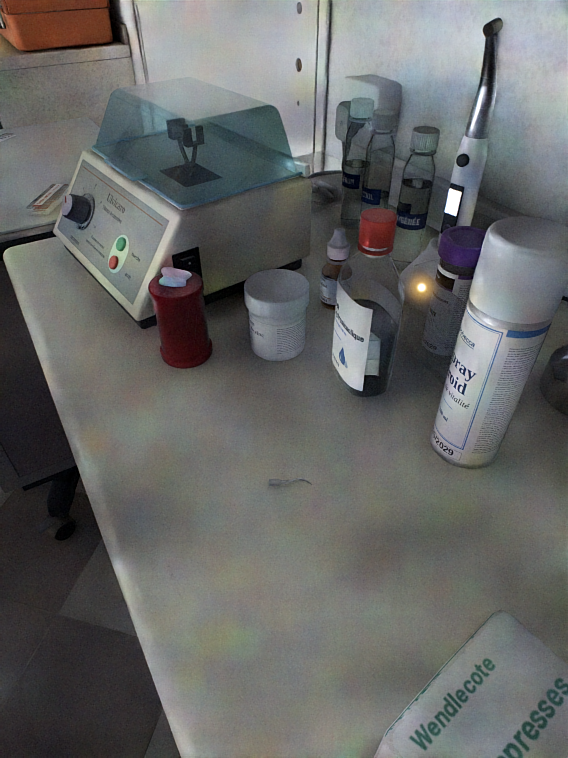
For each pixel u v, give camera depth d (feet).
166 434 1.349
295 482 1.230
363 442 1.323
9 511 4.340
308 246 1.866
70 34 4.805
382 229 1.163
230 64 3.448
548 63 1.649
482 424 1.154
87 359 1.586
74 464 3.637
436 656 0.935
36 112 4.973
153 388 1.484
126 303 1.622
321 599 1.016
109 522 1.159
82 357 1.594
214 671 0.920
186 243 1.546
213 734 0.848
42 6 4.582
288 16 2.730
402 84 2.207
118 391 1.476
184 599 1.018
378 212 1.193
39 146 3.540
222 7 3.287
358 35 2.334
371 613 0.995
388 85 2.196
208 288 1.688
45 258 2.072
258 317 1.483
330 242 1.658
